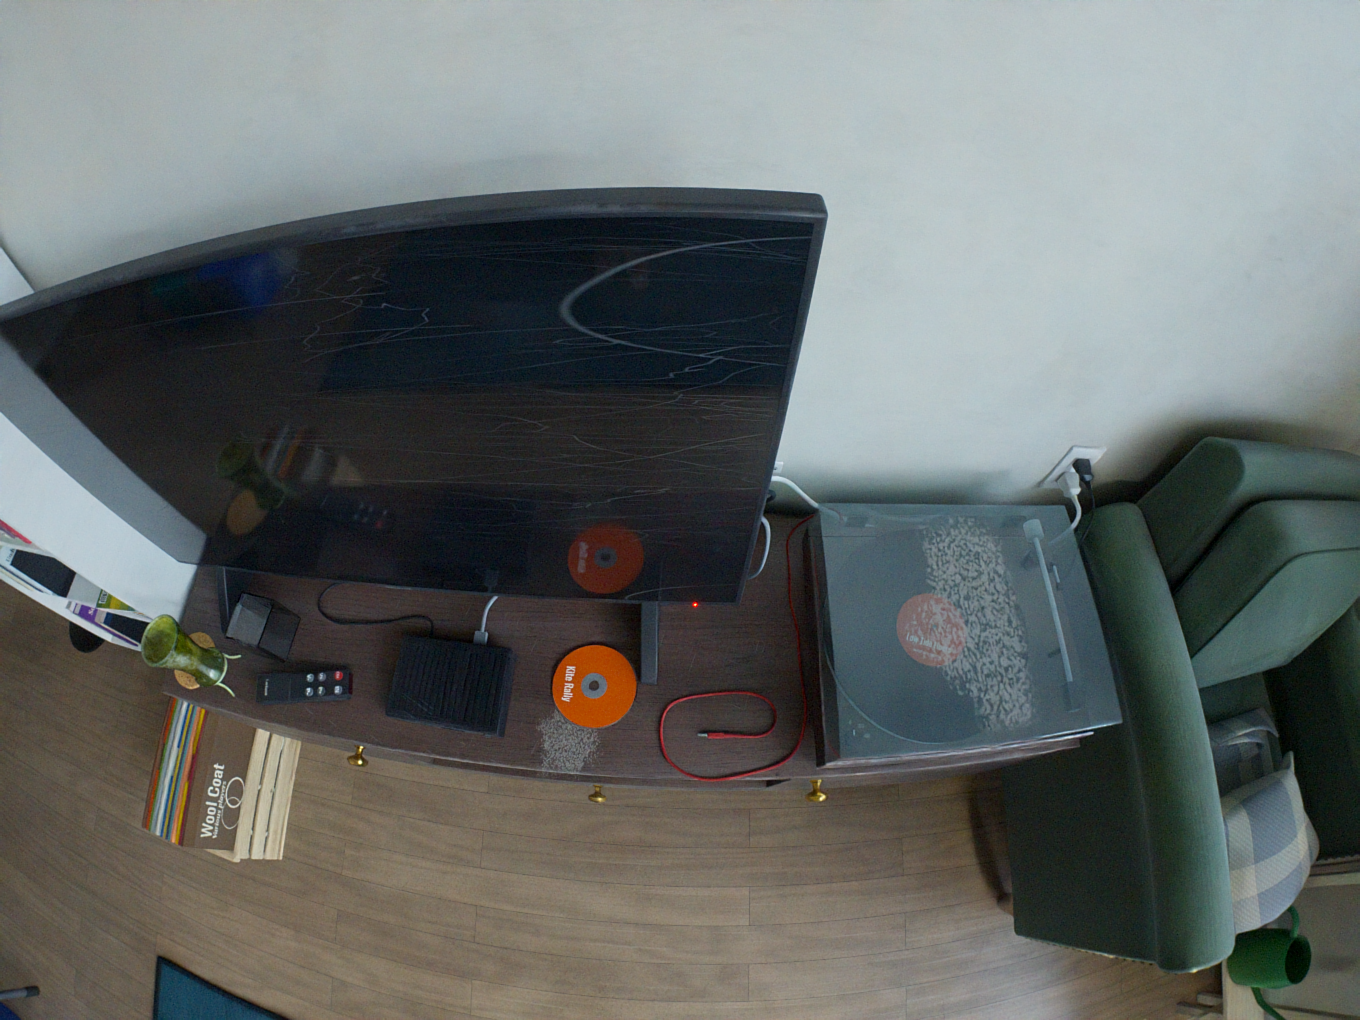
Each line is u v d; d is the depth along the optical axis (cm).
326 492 51.6
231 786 84.3
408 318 33.0
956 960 85.2
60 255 43.3
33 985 54.9
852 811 105.3
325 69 34.2
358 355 35.6
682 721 70.9
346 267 29.3
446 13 32.0
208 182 40.8
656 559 61.3
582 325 33.8
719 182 45.4
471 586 70.5
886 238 49.2
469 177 44.5
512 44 34.8
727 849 101.7
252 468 48.2
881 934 90.1
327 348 34.9
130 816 91.0
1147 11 26.4
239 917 83.5
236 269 28.5
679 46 35.4
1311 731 62.7
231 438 43.9
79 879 77.1
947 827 101.9
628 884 97.5
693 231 28.1
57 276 45.8
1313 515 51.4
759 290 31.3
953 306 55.3
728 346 35.1
